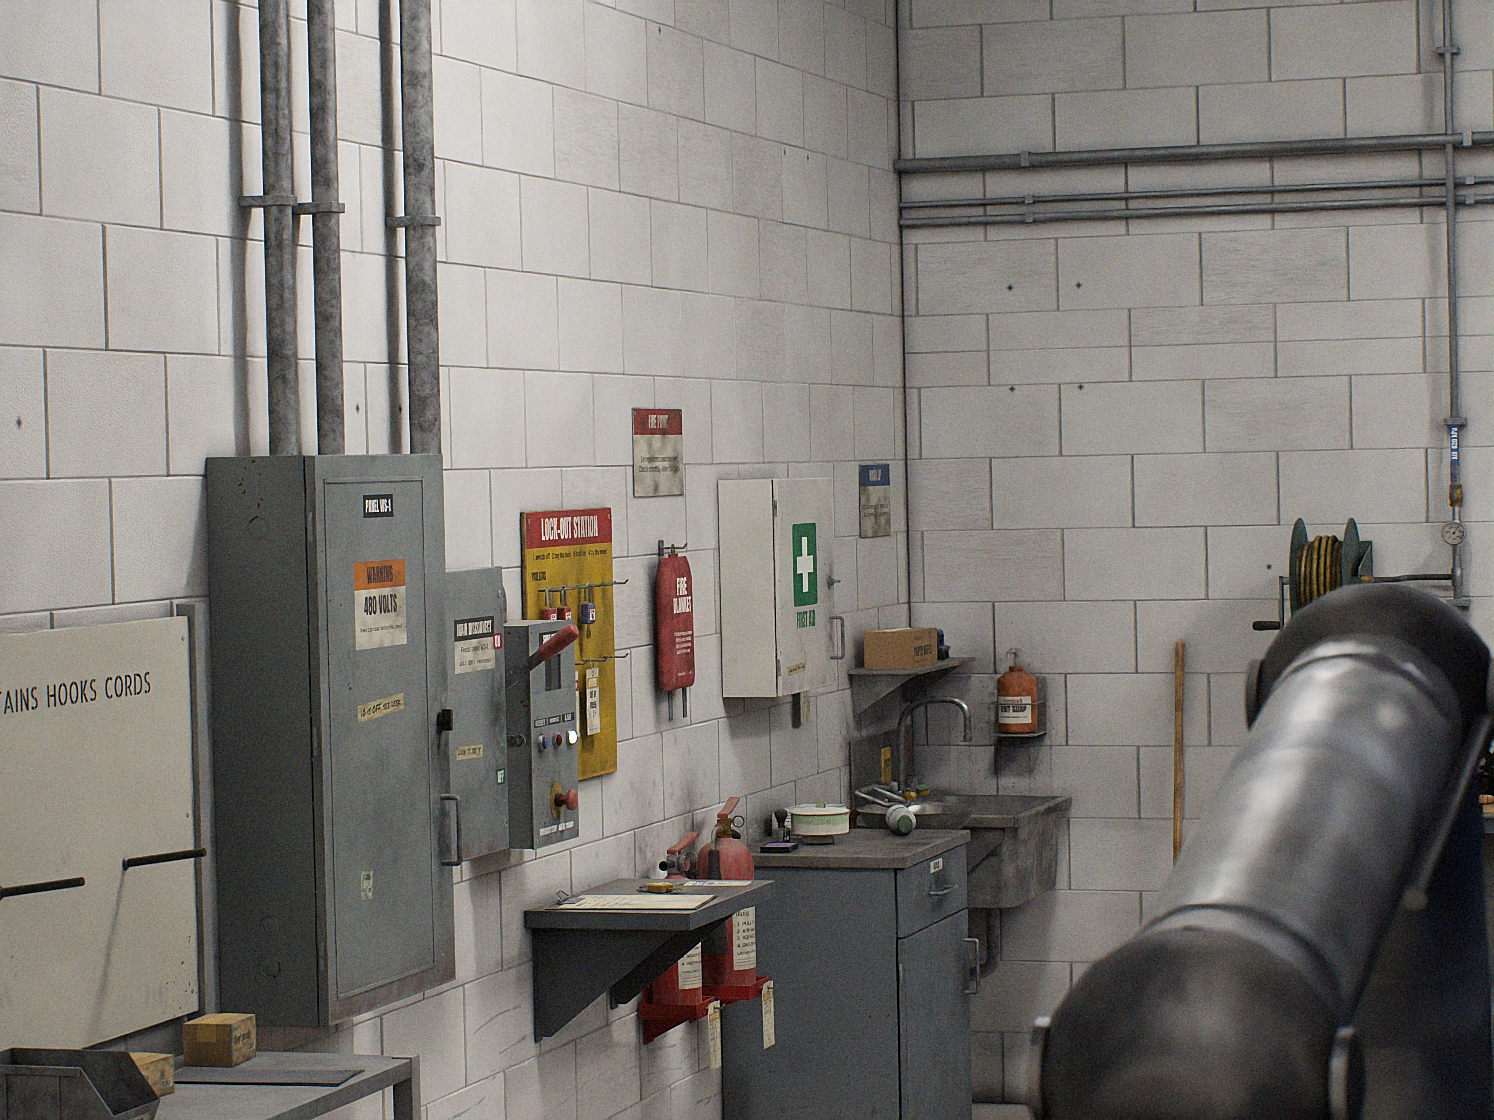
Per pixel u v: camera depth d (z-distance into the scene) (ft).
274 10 20.582
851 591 32.319
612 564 26.332
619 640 26.575
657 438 27.392
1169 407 33.290
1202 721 33.284
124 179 19.356
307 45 21.575
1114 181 33.381
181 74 20.006
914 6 33.913
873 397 33.078
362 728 20.585
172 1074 18.451
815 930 28.395
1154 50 33.231
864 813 30.769
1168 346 33.276
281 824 20.147
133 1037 19.317
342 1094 18.528
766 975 28.530
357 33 22.280
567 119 25.706
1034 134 33.598
